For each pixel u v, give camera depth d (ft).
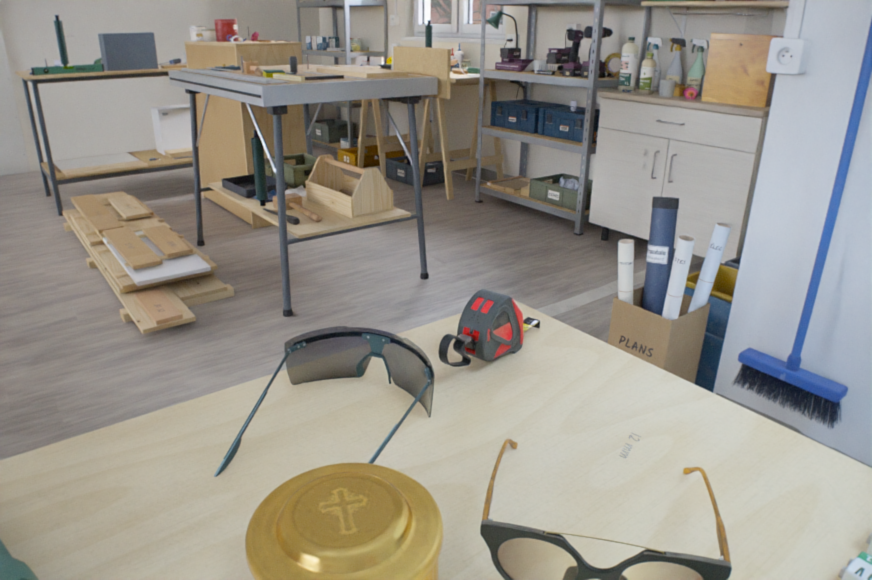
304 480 1.295
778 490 1.490
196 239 11.273
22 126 16.172
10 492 1.449
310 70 9.614
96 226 9.972
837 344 5.084
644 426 1.740
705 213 9.454
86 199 11.539
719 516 1.242
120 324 8.044
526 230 11.940
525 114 12.291
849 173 4.720
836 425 5.233
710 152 9.159
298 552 1.086
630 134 10.196
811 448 1.643
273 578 1.059
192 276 8.947
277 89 7.192
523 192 12.816
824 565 1.271
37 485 1.476
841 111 4.661
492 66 14.489
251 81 7.622
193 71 9.295
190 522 1.380
